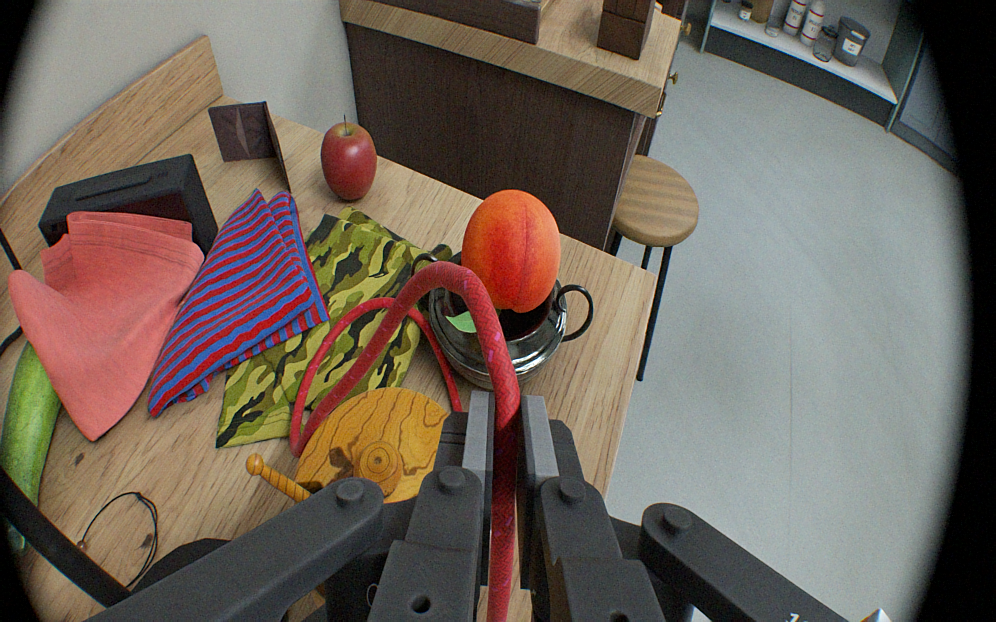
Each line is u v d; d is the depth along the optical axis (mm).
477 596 85
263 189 497
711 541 72
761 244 1883
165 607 54
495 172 846
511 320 398
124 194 367
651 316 1335
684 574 68
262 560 64
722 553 70
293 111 773
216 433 332
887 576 1109
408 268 410
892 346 1586
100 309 384
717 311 1660
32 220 420
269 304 369
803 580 1125
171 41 534
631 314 409
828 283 1766
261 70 684
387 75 846
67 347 317
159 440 326
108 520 289
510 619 271
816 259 1846
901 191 2205
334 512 75
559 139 747
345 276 413
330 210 479
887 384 1485
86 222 351
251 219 435
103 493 300
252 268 403
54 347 308
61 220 352
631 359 381
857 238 1943
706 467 1314
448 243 455
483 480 91
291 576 63
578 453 333
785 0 2941
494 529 124
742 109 2554
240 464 320
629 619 52
